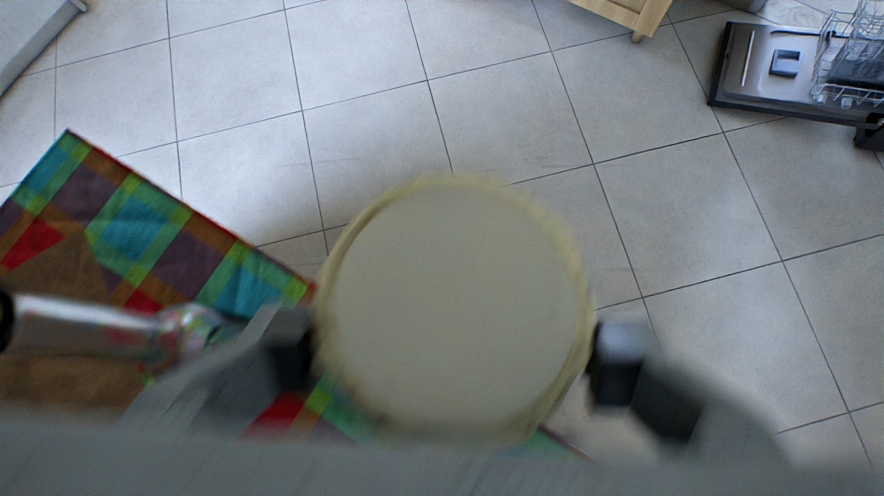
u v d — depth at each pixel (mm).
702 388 89
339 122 1416
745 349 1180
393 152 1379
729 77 1332
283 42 1508
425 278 104
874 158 1304
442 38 1482
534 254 106
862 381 1144
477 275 104
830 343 1173
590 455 68
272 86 1463
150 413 83
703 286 1229
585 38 1457
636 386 102
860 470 64
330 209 1339
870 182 1285
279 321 110
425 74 1450
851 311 1192
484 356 99
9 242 447
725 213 1280
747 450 76
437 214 108
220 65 1495
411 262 105
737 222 1272
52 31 1548
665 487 62
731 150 1332
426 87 1435
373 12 1523
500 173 1345
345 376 100
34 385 406
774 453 75
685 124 1360
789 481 63
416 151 1377
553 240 107
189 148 1417
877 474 64
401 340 100
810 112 1256
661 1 1219
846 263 1227
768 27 1353
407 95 1430
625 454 68
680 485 62
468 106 1410
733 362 1173
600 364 102
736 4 1452
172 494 61
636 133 1359
